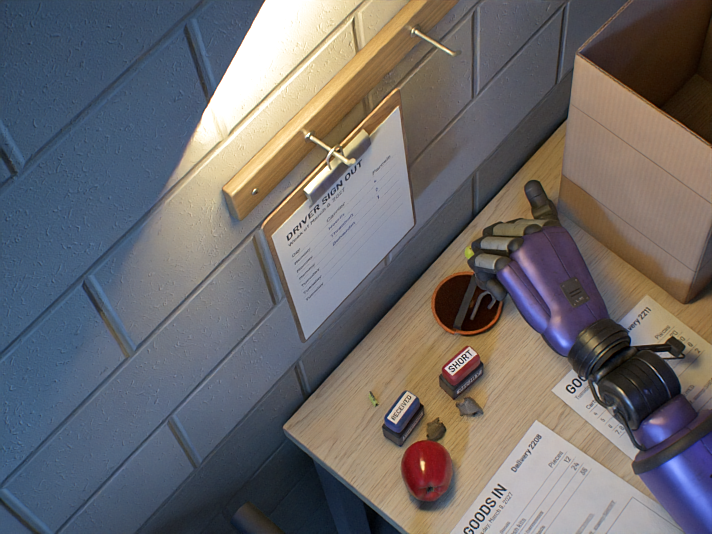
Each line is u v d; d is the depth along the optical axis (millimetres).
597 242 2097
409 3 1515
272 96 1403
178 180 1354
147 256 1397
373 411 2005
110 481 1664
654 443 1801
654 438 1798
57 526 1621
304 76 1432
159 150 1292
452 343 2042
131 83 1190
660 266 2003
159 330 1521
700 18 2047
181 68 1238
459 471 1953
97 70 1140
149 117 1244
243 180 1432
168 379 1618
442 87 1744
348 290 1736
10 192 1147
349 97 1504
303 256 1569
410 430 1966
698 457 1760
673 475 1769
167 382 1621
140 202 1322
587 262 2083
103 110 1181
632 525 1897
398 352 2043
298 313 1653
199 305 1563
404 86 1649
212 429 1825
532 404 1989
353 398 2017
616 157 1866
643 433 1806
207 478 1921
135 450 1667
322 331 1932
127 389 1547
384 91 1612
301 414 2012
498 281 1971
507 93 1946
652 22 1891
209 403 1762
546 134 2202
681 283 1992
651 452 1790
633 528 1895
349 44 1470
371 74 1514
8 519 1510
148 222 1357
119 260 1357
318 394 2024
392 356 2041
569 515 1910
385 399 2012
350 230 1630
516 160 2161
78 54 1108
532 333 2039
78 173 1209
